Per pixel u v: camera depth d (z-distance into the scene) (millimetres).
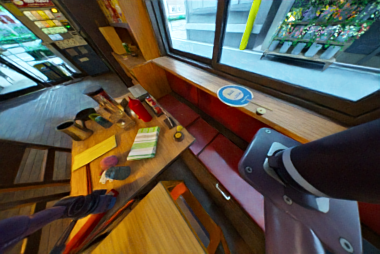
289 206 51
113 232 333
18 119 1836
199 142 833
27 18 1985
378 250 402
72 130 546
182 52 842
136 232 329
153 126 656
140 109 576
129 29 1248
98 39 1219
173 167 1092
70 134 552
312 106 380
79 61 2578
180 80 955
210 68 660
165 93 1428
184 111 1034
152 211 362
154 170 471
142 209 367
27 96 2402
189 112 1019
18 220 160
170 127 626
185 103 1203
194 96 935
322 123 347
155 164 489
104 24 1182
